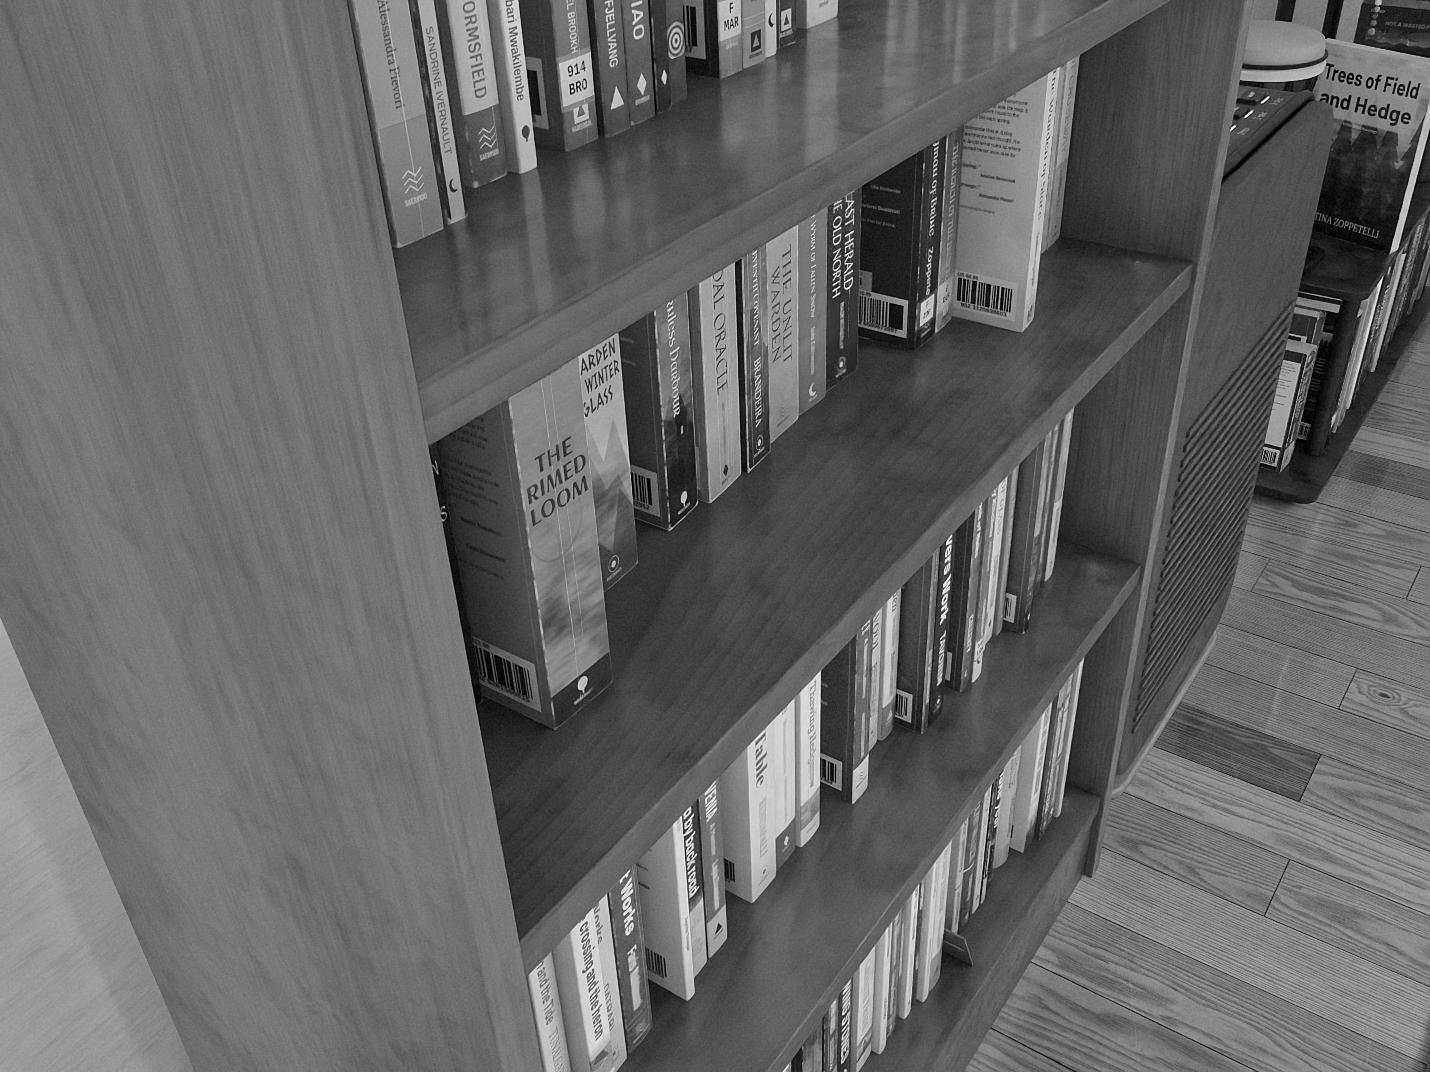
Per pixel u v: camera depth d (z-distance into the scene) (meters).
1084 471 1.063
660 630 0.607
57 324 0.392
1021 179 0.796
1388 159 1.647
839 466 0.720
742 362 0.681
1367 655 1.540
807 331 0.744
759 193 0.448
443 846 0.411
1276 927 1.227
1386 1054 1.116
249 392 0.348
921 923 0.994
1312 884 1.267
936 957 1.037
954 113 0.549
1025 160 0.789
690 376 0.651
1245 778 1.385
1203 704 1.481
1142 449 1.023
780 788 0.788
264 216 0.307
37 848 0.678
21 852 0.671
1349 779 1.379
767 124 0.509
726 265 0.442
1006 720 0.928
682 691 0.571
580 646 0.549
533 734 0.552
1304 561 1.696
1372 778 1.379
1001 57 0.576
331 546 0.362
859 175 0.499
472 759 0.402
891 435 0.745
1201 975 1.187
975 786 0.876
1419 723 1.444
